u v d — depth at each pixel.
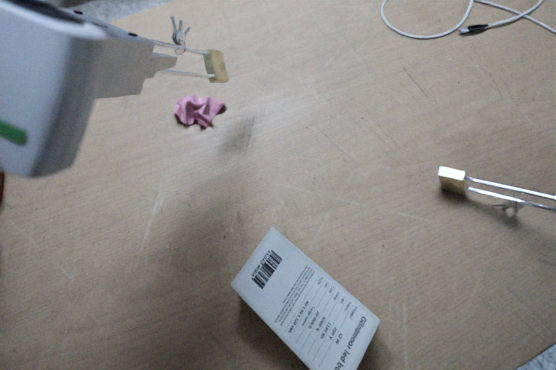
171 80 0.494
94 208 0.395
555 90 0.438
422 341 0.305
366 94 0.455
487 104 0.434
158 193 0.400
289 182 0.395
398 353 0.301
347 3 0.557
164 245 0.367
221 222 0.376
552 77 0.449
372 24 0.527
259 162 0.412
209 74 0.354
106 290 0.346
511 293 0.320
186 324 0.325
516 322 0.307
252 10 0.565
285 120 0.442
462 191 0.359
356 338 0.259
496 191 0.373
